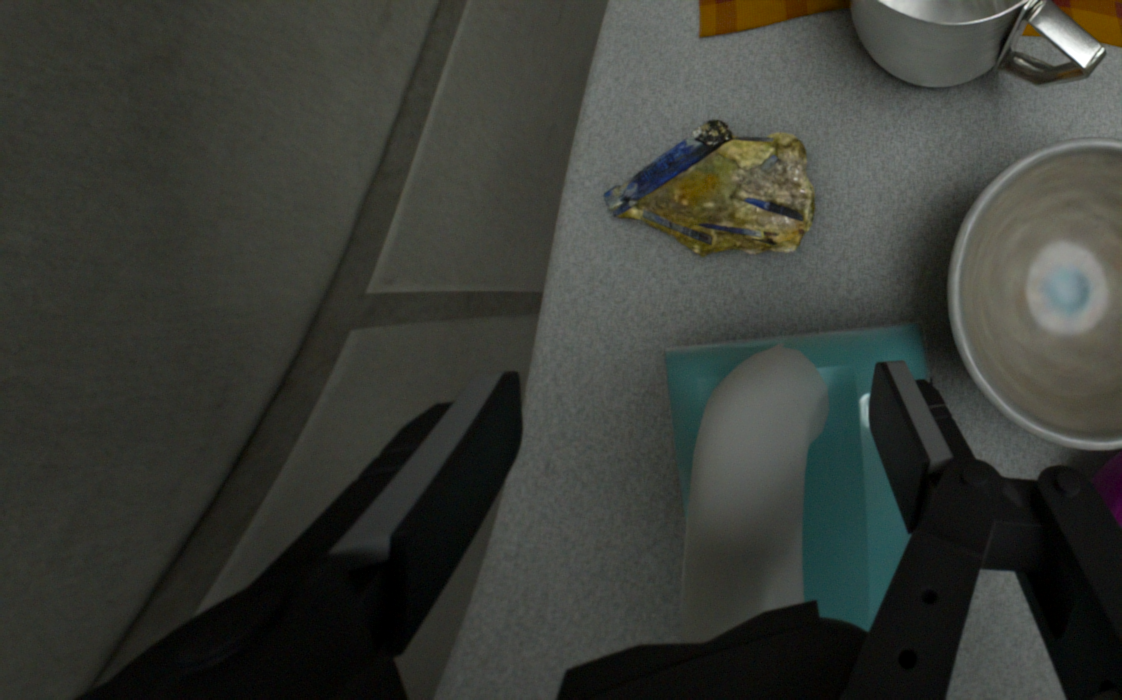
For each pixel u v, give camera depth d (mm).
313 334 216
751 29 301
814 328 263
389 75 235
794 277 269
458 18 271
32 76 158
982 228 225
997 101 304
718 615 109
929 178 289
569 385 242
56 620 176
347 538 70
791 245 263
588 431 238
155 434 183
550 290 254
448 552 82
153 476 185
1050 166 233
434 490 76
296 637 61
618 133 278
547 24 344
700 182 263
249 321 197
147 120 173
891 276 274
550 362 244
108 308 171
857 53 304
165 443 185
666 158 263
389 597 73
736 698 60
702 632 108
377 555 70
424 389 263
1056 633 90
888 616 67
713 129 267
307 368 215
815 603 73
